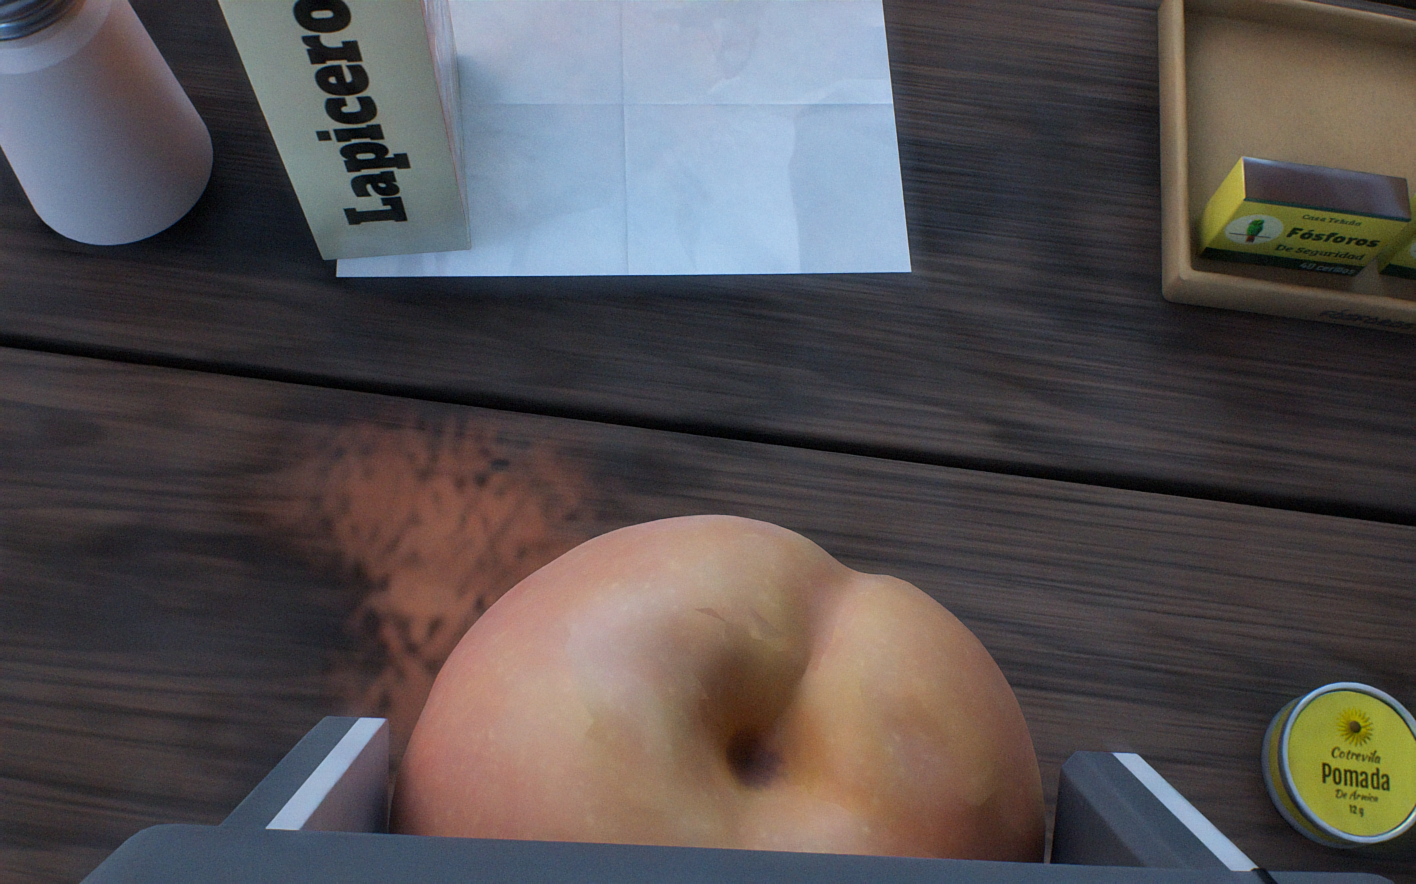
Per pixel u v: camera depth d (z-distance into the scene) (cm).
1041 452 40.8
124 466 39.0
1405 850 37.1
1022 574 39.4
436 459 39.6
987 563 39.4
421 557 38.5
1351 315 42.2
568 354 41.1
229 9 30.9
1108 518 40.2
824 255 42.8
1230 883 9.6
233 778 36.0
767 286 42.3
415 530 38.7
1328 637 39.2
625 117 44.2
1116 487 41.6
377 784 15.6
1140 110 45.6
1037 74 45.9
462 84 44.3
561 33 45.3
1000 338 42.1
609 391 40.7
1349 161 44.9
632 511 39.4
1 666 36.7
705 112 44.5
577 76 44.7
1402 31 46.0
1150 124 45.4
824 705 14.9
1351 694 37.4
